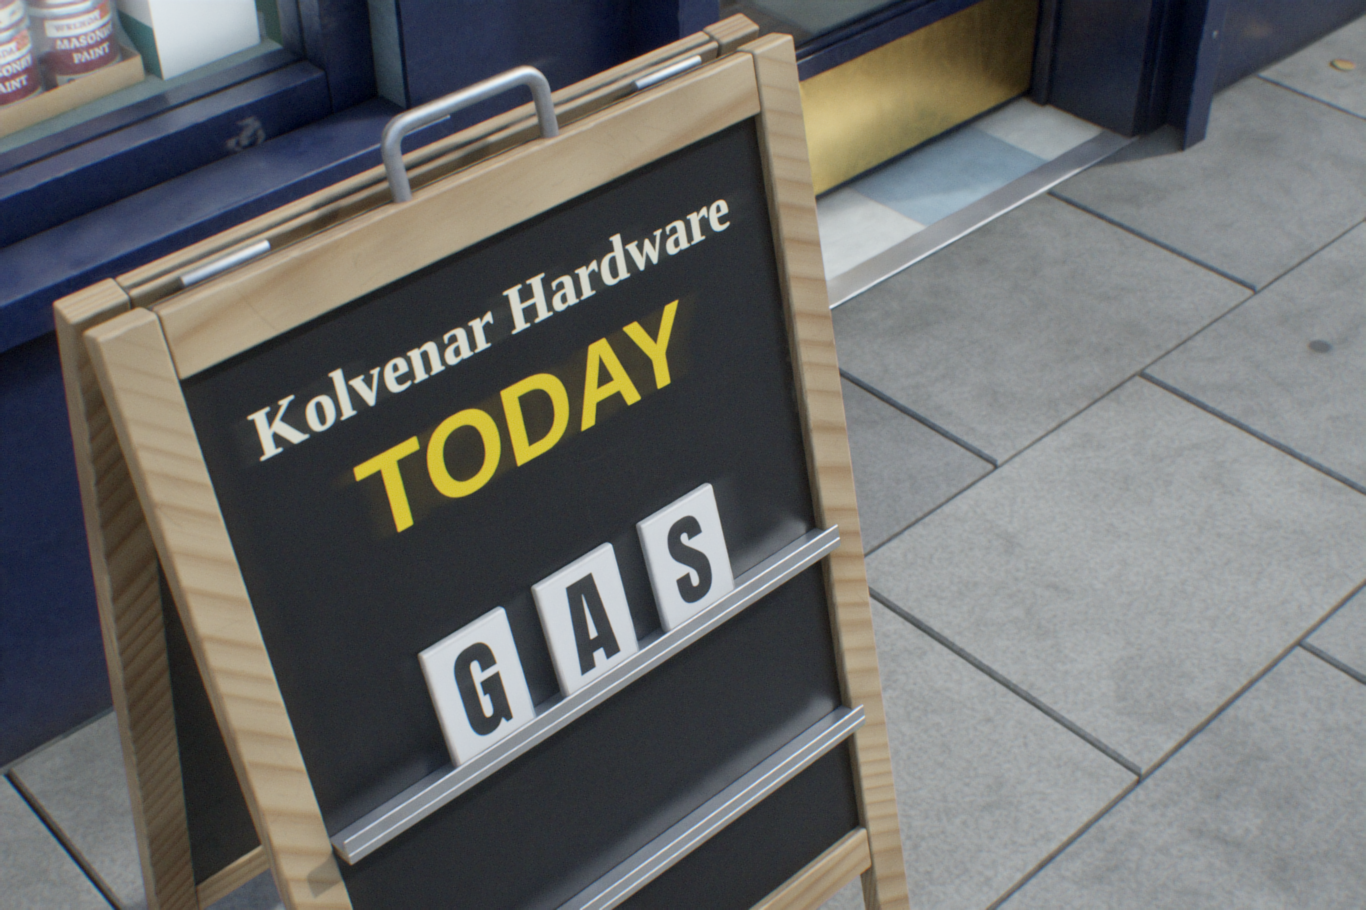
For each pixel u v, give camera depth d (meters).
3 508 1.823
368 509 1.194
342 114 1.952
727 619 1.411
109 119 1.853
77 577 1.930
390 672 1.242
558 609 1.315
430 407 1.205
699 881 1.517
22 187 1.747
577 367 1.279
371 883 1.281
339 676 1.214
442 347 1.198
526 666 1.324
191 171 1.863
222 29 1.963
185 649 1.352
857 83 2.795
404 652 1.246
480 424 1.236
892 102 2.879
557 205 1.220
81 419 1.111
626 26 2.114
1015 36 3.028
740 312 1.371
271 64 1.943
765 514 1.449
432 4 1.905
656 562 1.367
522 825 1.364
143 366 1.049
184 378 1.071
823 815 1.604
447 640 1.260
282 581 1.164
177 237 1.777
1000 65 3.037
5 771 1.983
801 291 1.394
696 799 1.486
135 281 1.079
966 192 2.910
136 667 1.315
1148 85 2.994
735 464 1.411
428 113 1.136
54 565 1.901
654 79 1.274
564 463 1.296
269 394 1.121
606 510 1.335
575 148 1.216
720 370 1.373
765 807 1.548
